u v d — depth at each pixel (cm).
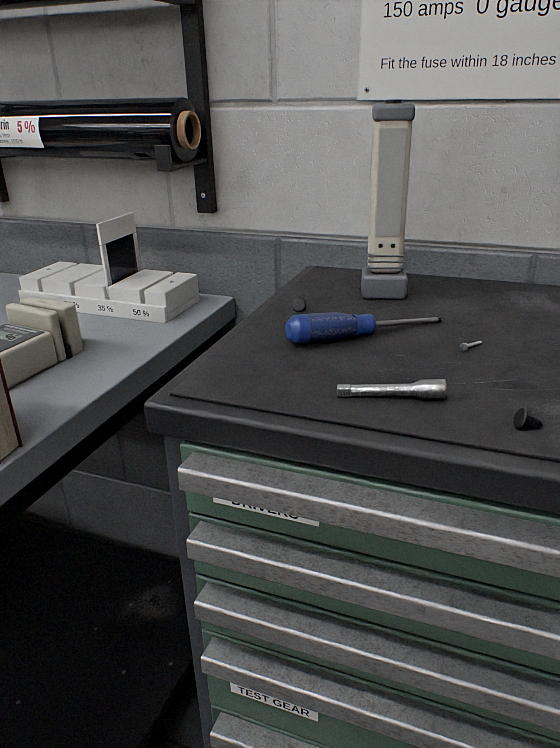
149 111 87.0
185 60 91.3
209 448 56.4
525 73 77.5
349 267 98.0
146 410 56.9
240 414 54.1
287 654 65.3
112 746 102.7
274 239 100.7
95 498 147.5
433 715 59.1
